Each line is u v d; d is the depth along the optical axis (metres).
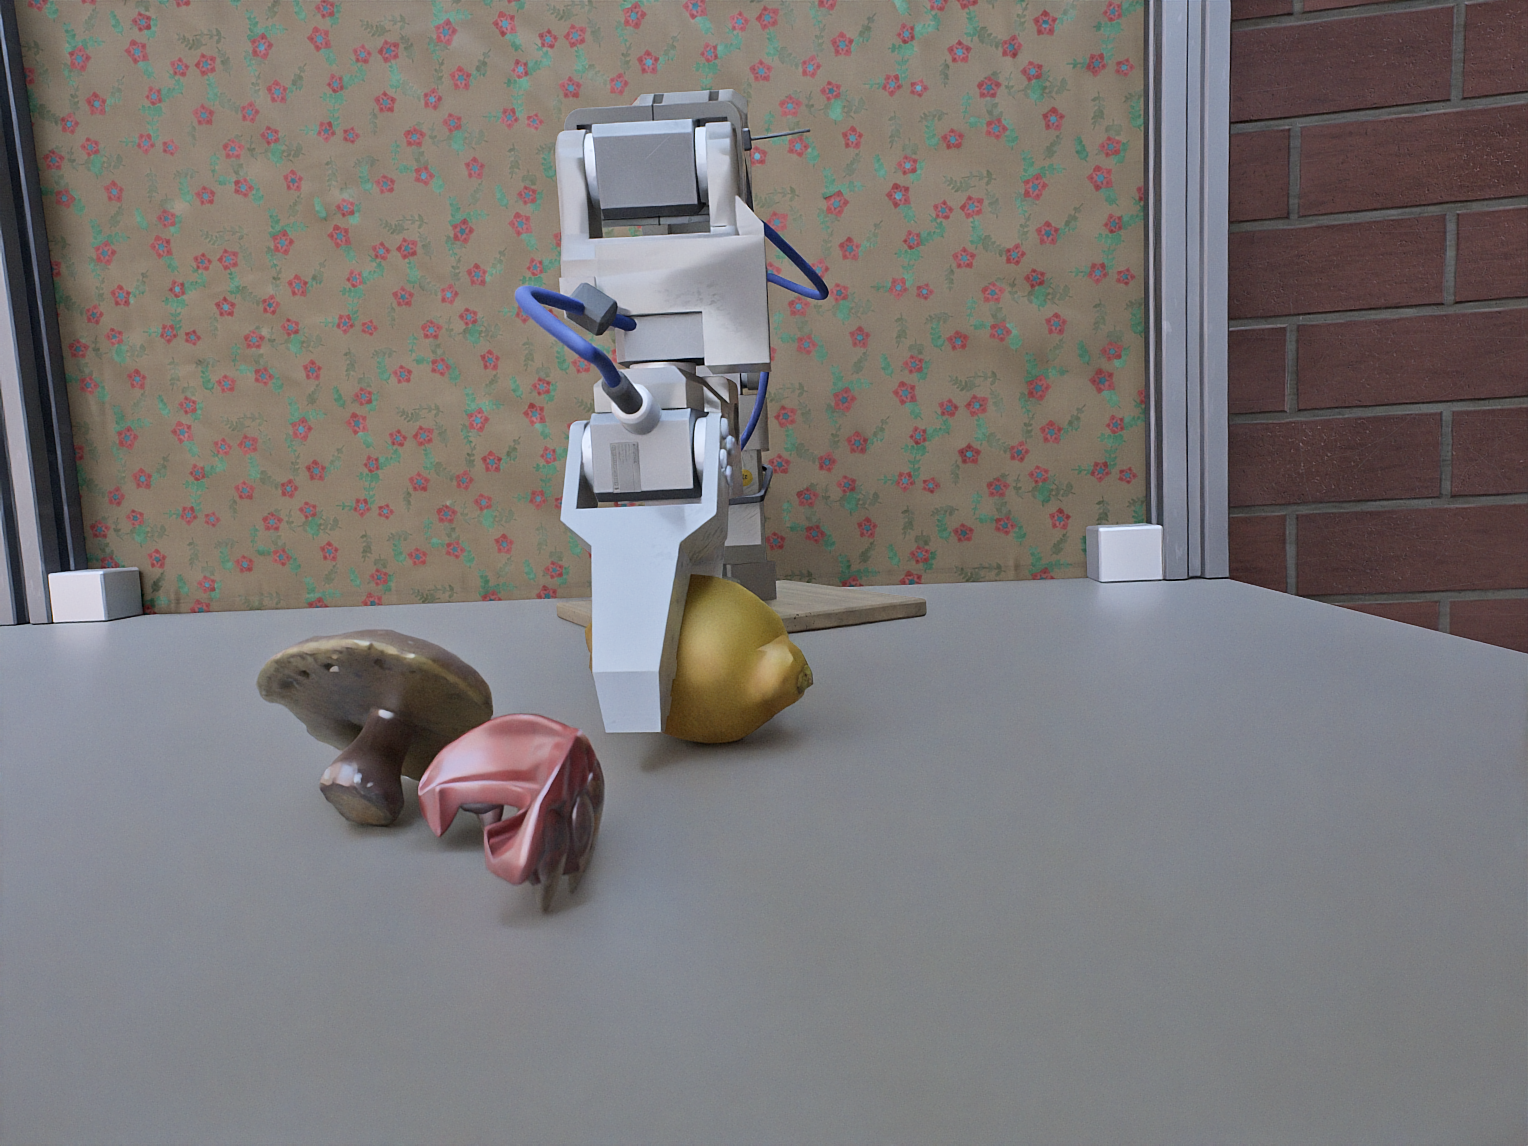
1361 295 0.763
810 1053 0.124
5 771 0.289
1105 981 0.138
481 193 0.677
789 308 0.664
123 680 0.438
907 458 0.666
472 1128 0.113
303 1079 0.125
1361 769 0.227
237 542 0.716
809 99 0.651
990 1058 0.121
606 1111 0.115
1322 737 0.255
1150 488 0.642
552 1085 0.120
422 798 0.201
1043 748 0.255
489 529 0.698
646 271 0.273
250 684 0.410
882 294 0.658
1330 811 0.201
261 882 0.191
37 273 0.697
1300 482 0.779
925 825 0.202
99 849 0.216
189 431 0.712
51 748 0.314
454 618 0.607
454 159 0.677
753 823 0.209
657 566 0.250
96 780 0.273
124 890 0.191
